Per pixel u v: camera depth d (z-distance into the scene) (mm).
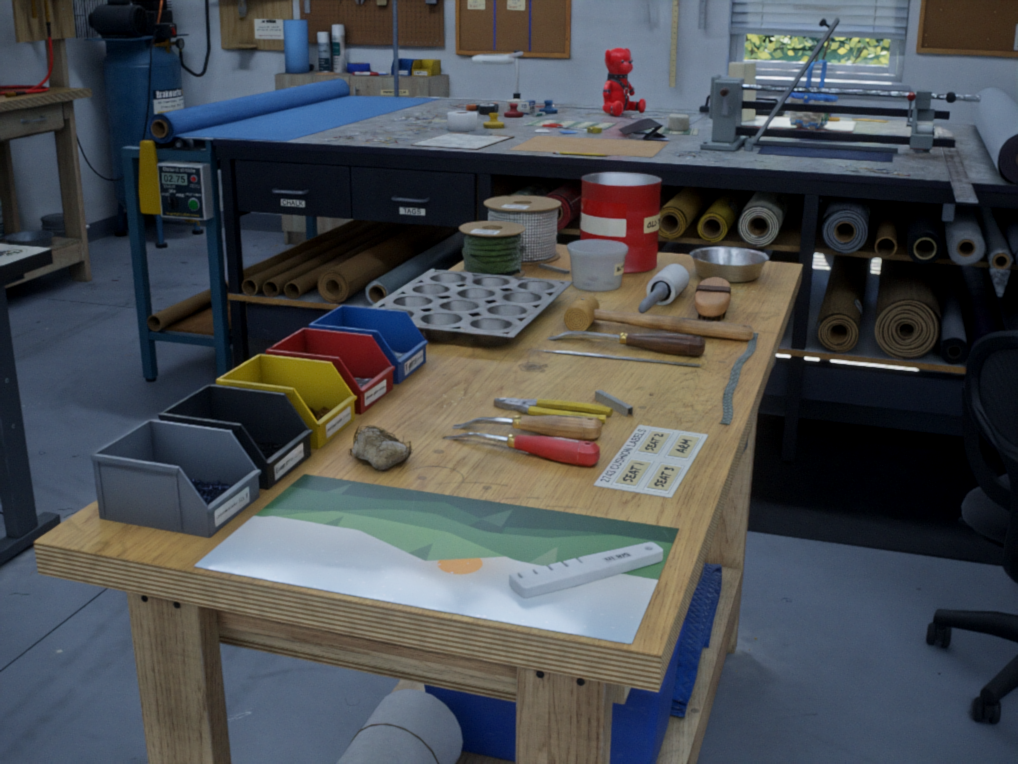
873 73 5481
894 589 2843
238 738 2272
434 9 5908
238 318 3990
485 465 1387
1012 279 3737
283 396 1392
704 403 1591
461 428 1498
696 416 1544
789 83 5474
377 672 1280
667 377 1690
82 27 6094
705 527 1237
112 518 1237
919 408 3418
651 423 1519
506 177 3848
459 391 1628
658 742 1854
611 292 2130
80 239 5464
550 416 1468
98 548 1179
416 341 1737
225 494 1225
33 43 5754
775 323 1953
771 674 2497
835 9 5387
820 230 3595
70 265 5545
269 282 3948
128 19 5828
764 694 2427
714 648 2204
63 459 3553
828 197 4125
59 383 4201
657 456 1414
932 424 3887
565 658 1037
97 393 4106
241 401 1413
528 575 1109
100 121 6334
